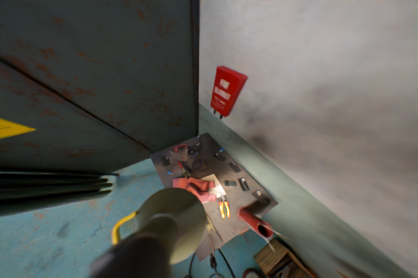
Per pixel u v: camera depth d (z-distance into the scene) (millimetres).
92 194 995
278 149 484
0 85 368
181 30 450
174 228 255
